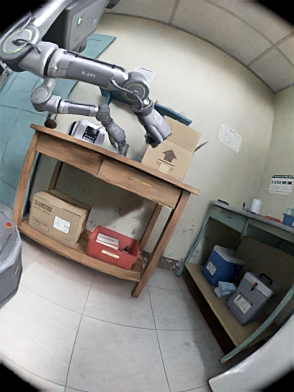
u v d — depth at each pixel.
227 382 0.146
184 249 1.302
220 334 0.570
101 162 0.649
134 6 0.615
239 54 0.967
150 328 0.557
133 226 1.201
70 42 0.278
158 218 1.221
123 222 1.185
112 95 0.951
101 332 0.432
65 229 0.747
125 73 0.240
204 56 1.035
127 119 1.067
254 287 0.578
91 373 0.200
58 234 0.744
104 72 0.219
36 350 0.177
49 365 0.148
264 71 0.984
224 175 1.252
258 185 1.334
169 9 0.617
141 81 0.250
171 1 0.474
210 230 1.313
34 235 0.654
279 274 0.731
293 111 0.901
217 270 0.952
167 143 0.739
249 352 0.369
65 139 0.573
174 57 1.008
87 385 0.136
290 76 0.738
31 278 0.503
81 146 0.623
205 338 0.534
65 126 0.997
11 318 0.227
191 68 1.050
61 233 0.747
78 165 0.635
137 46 0.936
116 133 0.702
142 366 0.305
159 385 0.208
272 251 0.905
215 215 1.101
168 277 1.171
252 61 0.949
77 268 0.804
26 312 0.310
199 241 1.313
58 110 0.469
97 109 0.550
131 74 0.258
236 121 1.194
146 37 0.918
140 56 0.968
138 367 0.295
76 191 1.095
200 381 0.223
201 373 0.275
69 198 0.931
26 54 0.104
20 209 0.618
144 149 1.124
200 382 0.217
